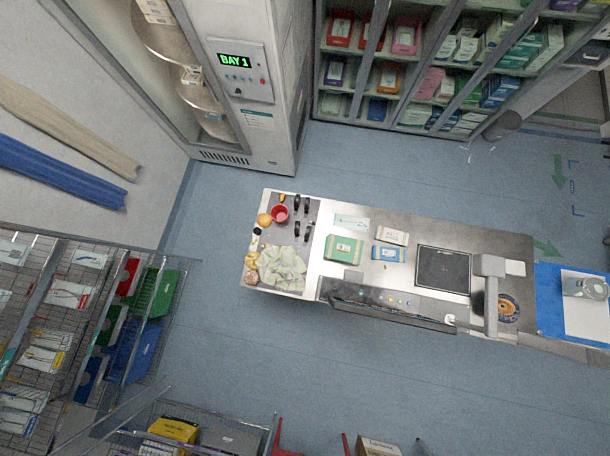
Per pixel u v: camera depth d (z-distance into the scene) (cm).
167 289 179.2
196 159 240.0
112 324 143.4
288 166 204.0
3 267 106.7
